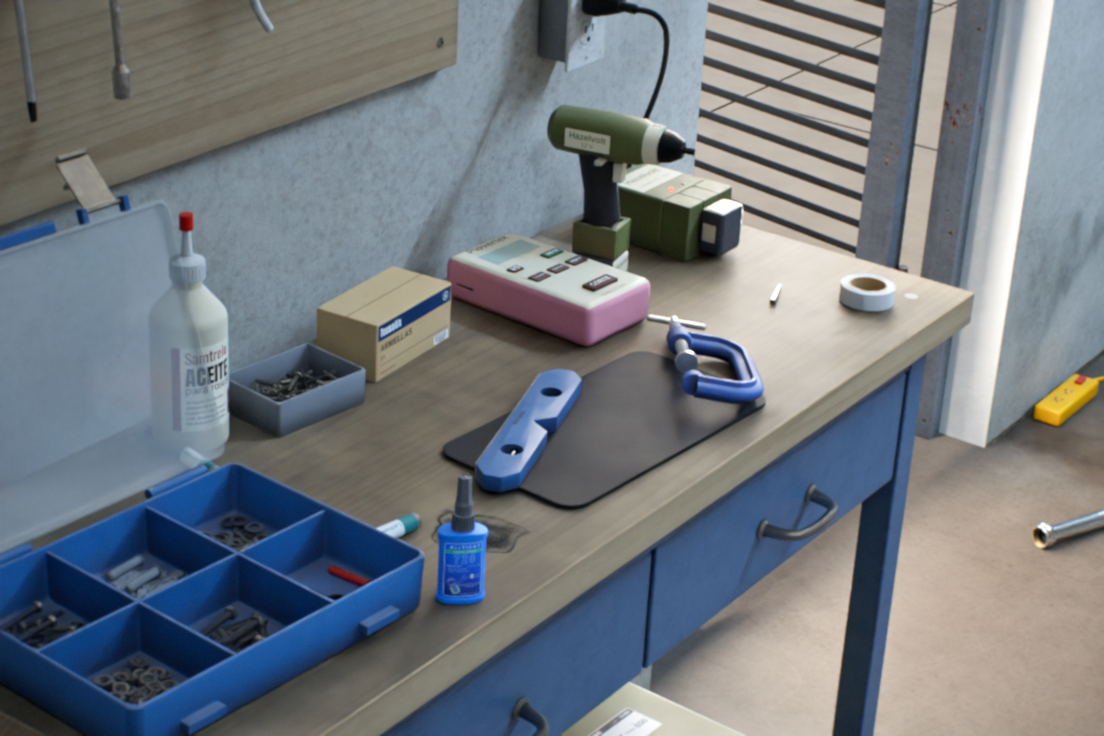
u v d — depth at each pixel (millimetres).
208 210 2032
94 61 1833
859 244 3900
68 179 1748
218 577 1701
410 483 1926
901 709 3174
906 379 2376
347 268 2232
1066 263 4015
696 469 1978
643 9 2327
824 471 2264
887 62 3748
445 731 1784
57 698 1567
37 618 1673
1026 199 3753
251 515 1841
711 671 3238
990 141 3738
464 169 2352
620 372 2143
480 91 2334
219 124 1984
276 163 2092
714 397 2063
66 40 1801
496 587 1776
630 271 2384
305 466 1944
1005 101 3698
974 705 3193
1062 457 3923
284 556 1756
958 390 3935
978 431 3938
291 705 1611
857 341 2248
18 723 1575
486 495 1914
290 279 2161
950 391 3945
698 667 3246
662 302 2312
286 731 1581
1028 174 3727
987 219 3790
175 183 1984
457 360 2158
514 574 1796
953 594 3473
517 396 2093
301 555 1772
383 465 1953
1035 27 3624
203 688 1558
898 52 3726
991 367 3880
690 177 2472
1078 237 4028
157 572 1728
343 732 1601
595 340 2196
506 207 2440
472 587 1744
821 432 2231
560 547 1839
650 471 1969
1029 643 3354
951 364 3926
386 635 1703
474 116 2338
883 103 3778
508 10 2333
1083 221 4025
